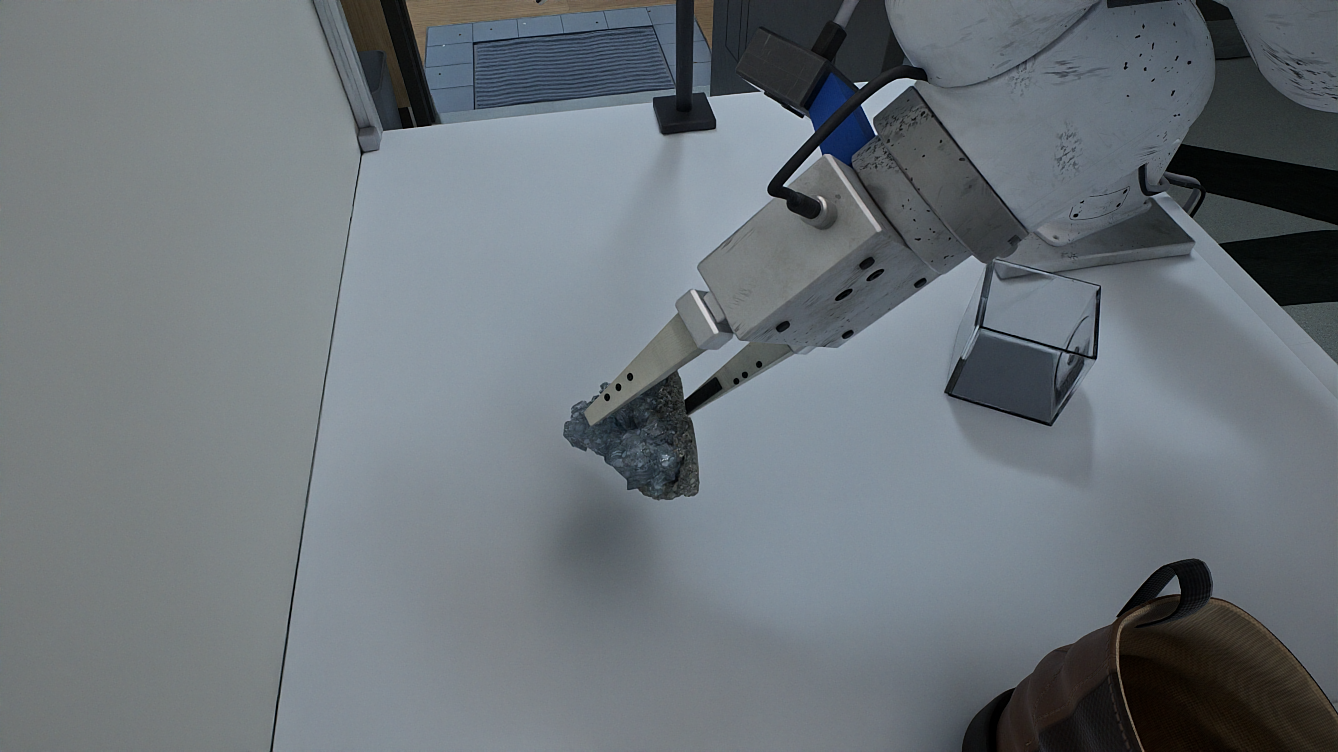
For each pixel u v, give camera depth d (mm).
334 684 414
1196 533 473
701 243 663
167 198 369
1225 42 2569
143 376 328
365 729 399
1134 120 244
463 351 579
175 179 380
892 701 407
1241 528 474
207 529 363
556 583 454
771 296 287
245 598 391
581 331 593
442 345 584
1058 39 226
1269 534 471
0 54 263
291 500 469
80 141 305
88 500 280
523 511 487
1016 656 423
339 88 711
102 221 313
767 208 288
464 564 462
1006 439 522
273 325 480
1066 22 221
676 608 443
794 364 569
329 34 684
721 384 407
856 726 399
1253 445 517
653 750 392
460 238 669
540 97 2456
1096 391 550
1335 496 489
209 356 390
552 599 447
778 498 492
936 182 266
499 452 517
